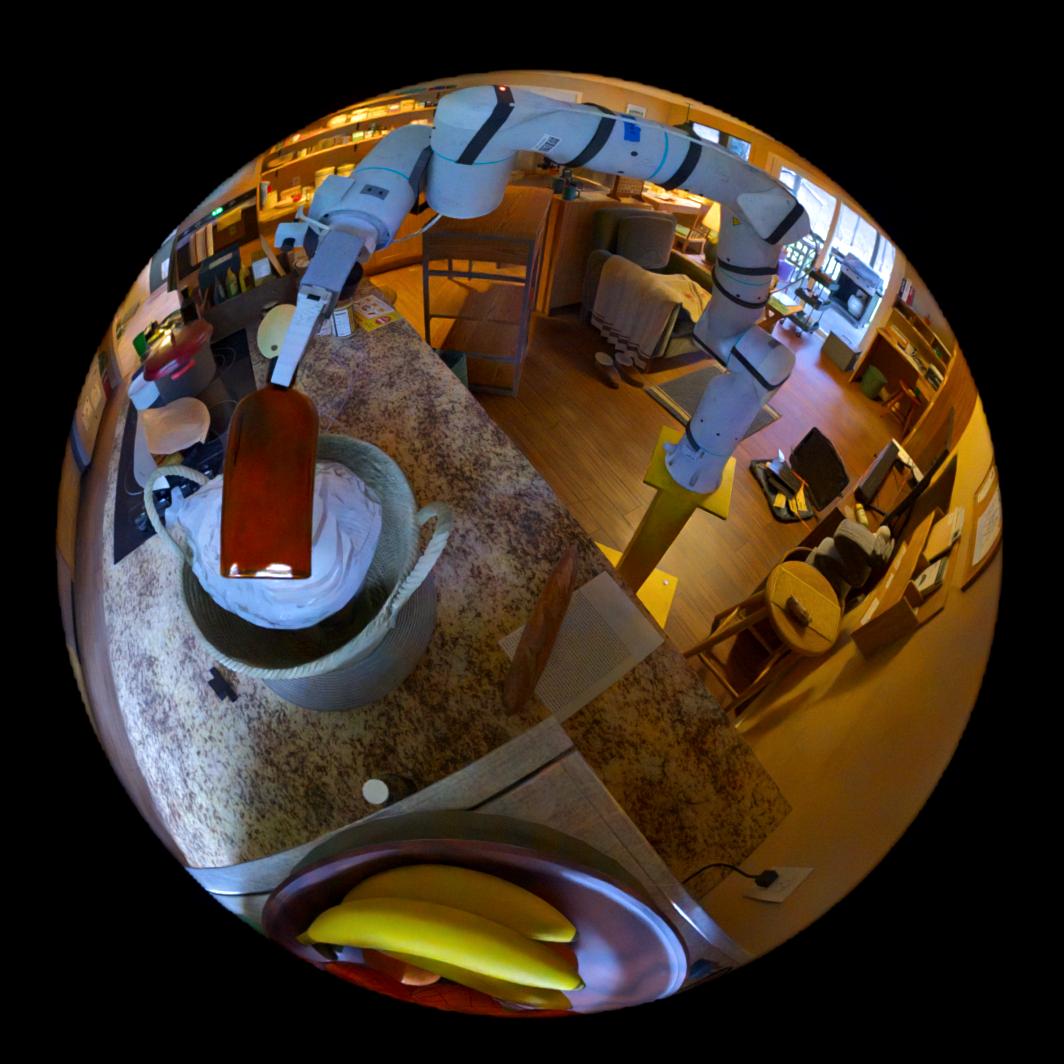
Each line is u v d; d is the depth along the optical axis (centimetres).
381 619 48.1
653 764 63.4
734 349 72.2
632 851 29.4
